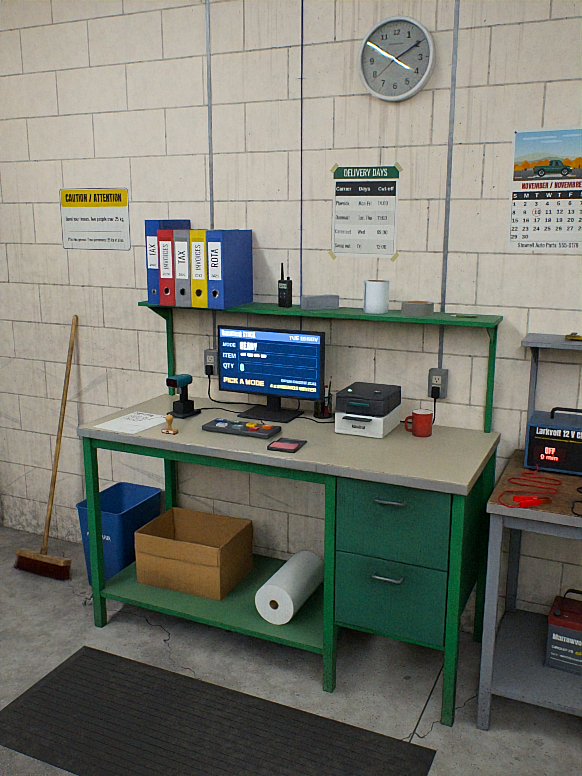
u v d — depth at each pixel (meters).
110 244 3.602
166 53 3.270
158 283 3.209
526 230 2.791
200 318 3.475
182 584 3.210
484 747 2.535
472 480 2.480
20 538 4.171
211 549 3.107
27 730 2.599
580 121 2.642
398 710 2.724
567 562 2.984
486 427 2.970
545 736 2.588
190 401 3.224
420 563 2.555
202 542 3.512
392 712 2.713
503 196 2.802
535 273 2.810
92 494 3.127
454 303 2.962
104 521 3.482
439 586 2.543
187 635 3.210
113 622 3.312
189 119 3.288
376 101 2.929
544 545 3.009
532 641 2.852
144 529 3.321
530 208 2.770
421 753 2.491
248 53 3.111
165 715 2.679
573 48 2.605
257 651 3.092
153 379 3.661
